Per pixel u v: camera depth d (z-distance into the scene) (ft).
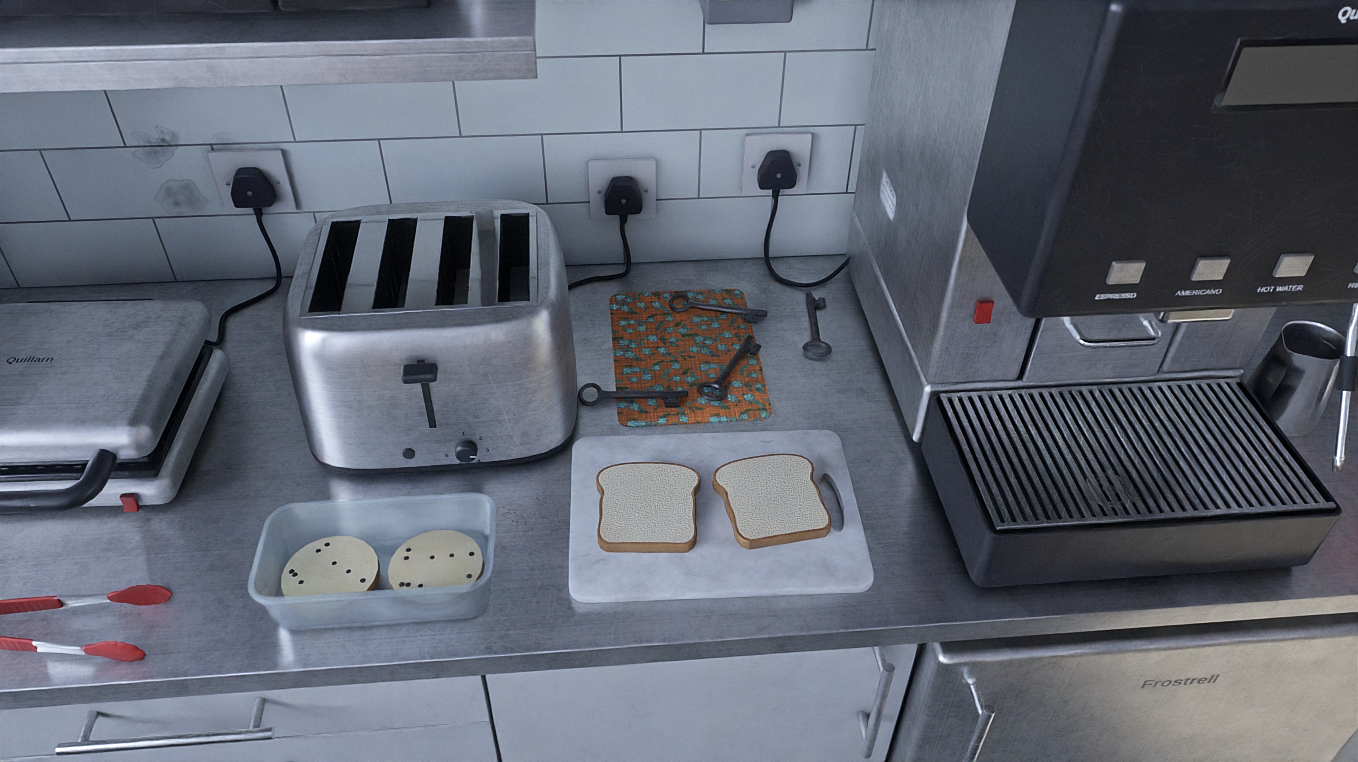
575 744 3.717
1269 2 2.220
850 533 3.429
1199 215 2.571
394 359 3.307
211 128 4.050
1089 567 3.229
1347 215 2.615
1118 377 3.608
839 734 3.847
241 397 3.940
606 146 4.264
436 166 4.251
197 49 2.469
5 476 3.372
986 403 3.518
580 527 3.430
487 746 3.669
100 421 3.265
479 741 3.643
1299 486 3.246
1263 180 2.519
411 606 3.166
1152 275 2.685
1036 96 2.576
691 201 4.476
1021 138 2.677
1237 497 3.206
